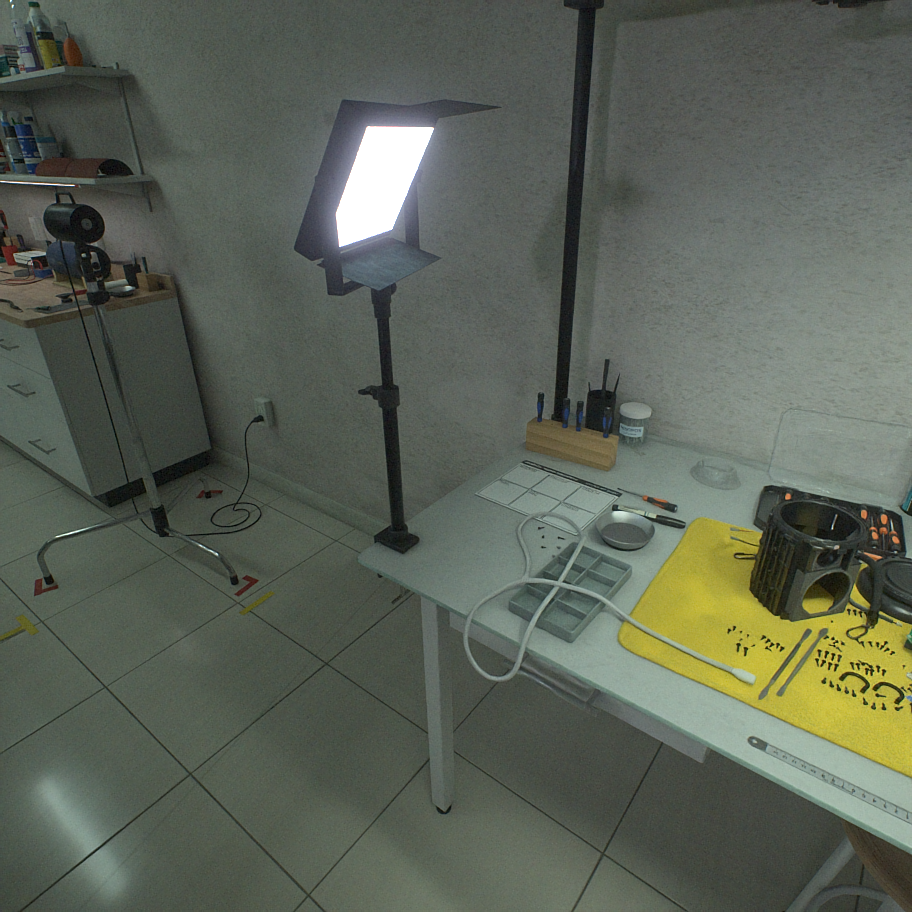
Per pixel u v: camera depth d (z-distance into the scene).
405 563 1.064
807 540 0.856
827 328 1.192
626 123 1.278
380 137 0.746
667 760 1.538
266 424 2.557
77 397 2.435
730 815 1.411
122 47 2.255
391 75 1.587
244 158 2.067
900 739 0.733
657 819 1.406
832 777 0.695
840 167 1.086
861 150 1.059
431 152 1.600
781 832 1.374
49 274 2.947
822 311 1.186
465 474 1.979
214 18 1.906
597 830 1.388
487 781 1.499
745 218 1.208
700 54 1.152
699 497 1.235
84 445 2.507
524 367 1.675
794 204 1.149
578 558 1.060
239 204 2.177
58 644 1.943
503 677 0.899
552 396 1.653
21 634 1.986
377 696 1.734
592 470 1.344
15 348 2.478
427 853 1.351
